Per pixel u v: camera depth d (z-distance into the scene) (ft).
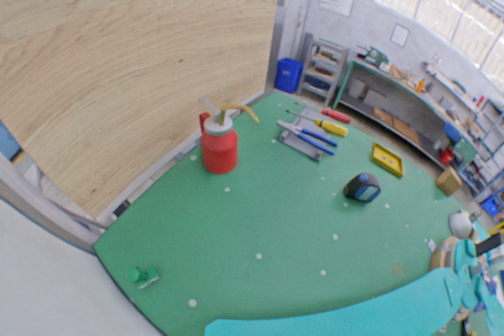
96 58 0.458
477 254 0.580
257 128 1.530
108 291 0.521
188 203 1.011
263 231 0.954
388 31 4.836
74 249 0.518
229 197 1.070
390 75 4.921
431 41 3.631
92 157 0.690
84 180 0.685
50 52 0.236
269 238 0.931
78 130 0.553
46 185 3.248
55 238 0.406
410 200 1.196
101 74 0.529
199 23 0.820
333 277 0.806
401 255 0.880
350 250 0.910
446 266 0.653
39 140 0.358
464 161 4.523
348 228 1.003
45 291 0.167
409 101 6.429
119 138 0.811
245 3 0.976
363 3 4.520
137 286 0.630
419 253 0.879
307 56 6.242
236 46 1.241
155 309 0.611
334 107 7.197
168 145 1.217
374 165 1.415
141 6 0.464
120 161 0.885
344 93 7.647
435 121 5.921
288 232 0.963
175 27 0.712
